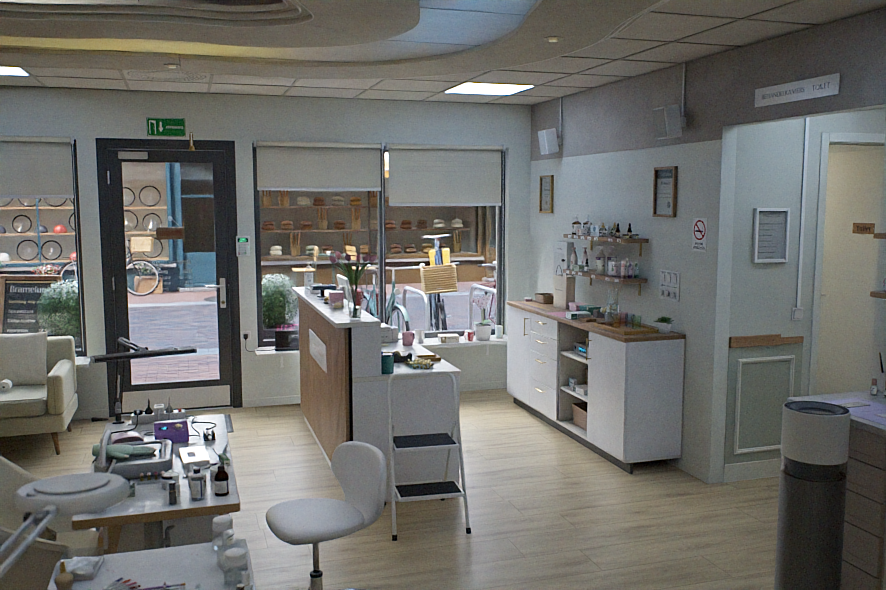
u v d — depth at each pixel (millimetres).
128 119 6508
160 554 2333
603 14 3102
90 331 6596
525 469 5394
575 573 3888
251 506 4745
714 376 5040
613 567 3952
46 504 1486
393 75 4606
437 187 7313
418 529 4411
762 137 4955
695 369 5215
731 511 4662
